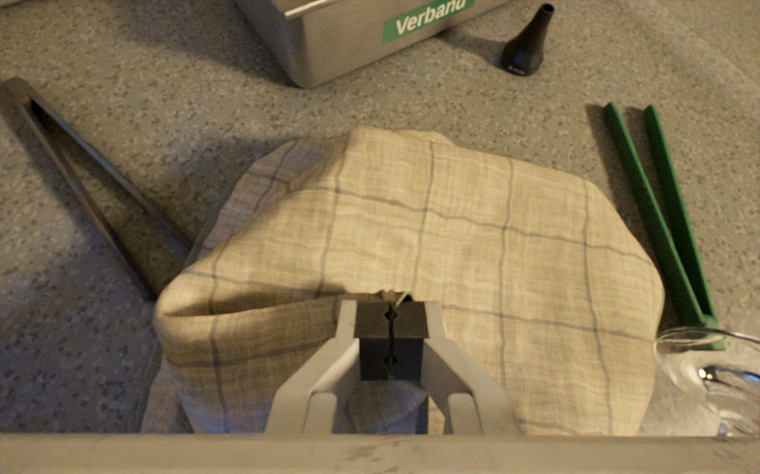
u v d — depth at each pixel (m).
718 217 0.191
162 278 0.157
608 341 0.132
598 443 0.061
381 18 0.186
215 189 0.174
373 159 0.132
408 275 0.134
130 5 0.216
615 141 0.204
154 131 0.184
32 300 0.149
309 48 0.175
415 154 0.139
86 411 0.136
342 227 0.124
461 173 0.143
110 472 0.056
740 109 0.223
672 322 0.167
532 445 0.061
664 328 0.166
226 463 0.057
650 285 0.152
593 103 0.215
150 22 0.212
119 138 0.181
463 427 0.070
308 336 0.110
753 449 0.060
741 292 0.176
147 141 0.181
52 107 0.185
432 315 0.100
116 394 0.139
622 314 0.139
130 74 0.196
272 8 0.161
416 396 0.108
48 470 0.056
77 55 0.198
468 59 0.221
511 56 0.212
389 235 0.132
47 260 0.156
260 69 0.205
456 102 0.207
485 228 0.145
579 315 0.137
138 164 0.176
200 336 0.103
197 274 0.119
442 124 0.200
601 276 0.145
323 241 0.121
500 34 0.231
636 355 0.132
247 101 0.196
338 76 0.204
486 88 0.213
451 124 0.201
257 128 0.190
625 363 0.128
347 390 0.094
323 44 0.177
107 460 0.058
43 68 0.193
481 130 0.201
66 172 0.162
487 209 0.145
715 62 0.237
